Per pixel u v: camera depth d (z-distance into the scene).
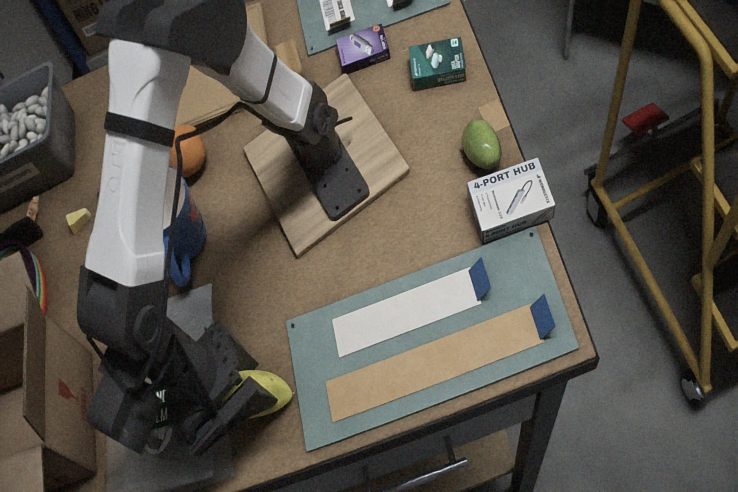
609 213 1.668
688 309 1.638
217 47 0.571
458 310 0.820
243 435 0.805
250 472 0.783
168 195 0.911
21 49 1.937
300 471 0.775
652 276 1.568
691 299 1.648
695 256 1.696
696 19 1.069
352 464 0.853
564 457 1.543
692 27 1.063
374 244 0.888
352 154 0.946
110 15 0.522
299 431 0.795
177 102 0.560
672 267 1.695
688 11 1.079
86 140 1.080
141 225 0.550
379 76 1.015
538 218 0.846
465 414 0.778
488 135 0.877
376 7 1.078
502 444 1.404
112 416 0.577
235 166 0.991
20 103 1.048
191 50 0.535
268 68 0.706
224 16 0.570
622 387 1.588
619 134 1.902
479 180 0.866
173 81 0.544
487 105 0.954
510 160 0.907
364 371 0.808
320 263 0.891
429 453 0.918
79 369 0.843
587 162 1.881
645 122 1.732
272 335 0.857
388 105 0.987
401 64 1.018
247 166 0.986
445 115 0.960
